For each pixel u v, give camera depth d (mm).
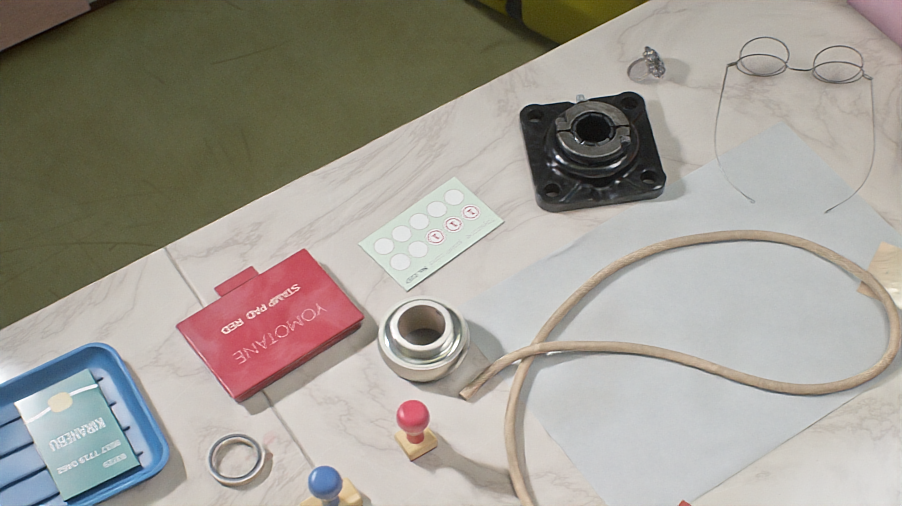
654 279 1057
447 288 1058
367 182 1105
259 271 1069
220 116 2260
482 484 984
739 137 1116
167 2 2375
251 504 981
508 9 2279
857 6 1168
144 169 2216
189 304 1057
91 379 1021
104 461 991
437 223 1083
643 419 1003
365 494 982
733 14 1175
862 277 1044
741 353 1026
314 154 2221
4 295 2114
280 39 2331
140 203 2186
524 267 1065
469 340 1037
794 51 1155
